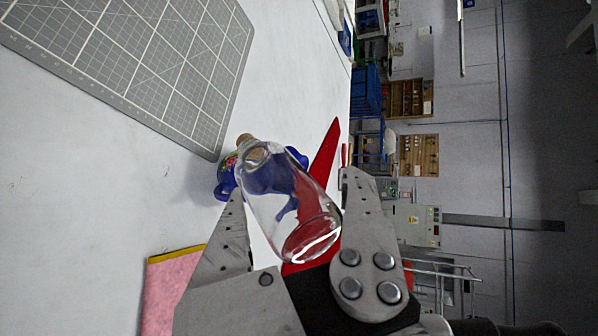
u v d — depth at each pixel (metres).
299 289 0.075
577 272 4.349
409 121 5.871
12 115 0.195
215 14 0.399
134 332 0.286
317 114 0.859
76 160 0.235
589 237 4.345
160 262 0.307
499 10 5.391
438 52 5.803
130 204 0.282
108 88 0.257
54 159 0.220
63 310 0.226
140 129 0.292
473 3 5.623
